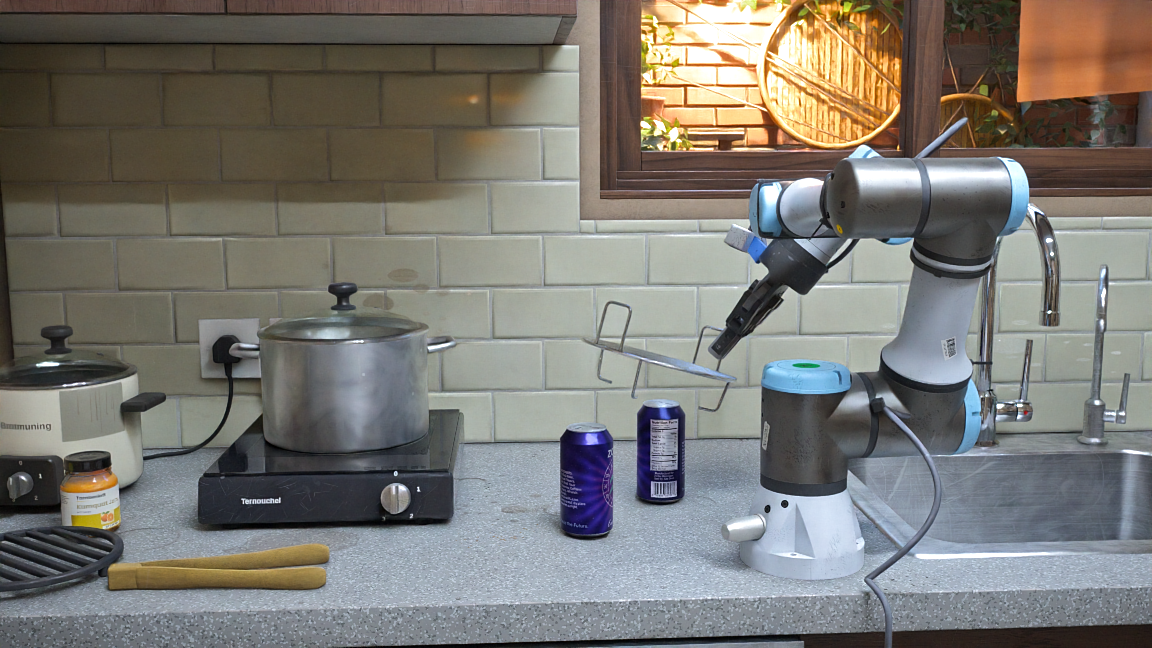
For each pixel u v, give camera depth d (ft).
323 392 4.447
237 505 4.215
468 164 5.316
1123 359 5.652
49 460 4.381
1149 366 5.662
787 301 5.505
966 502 5.292
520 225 5.371
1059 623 3.650
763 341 5.525
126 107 5.185
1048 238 4.708
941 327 3.618
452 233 5.363
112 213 5.249
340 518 4.235
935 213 3.386
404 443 4.626
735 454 5.302
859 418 3.719
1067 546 4.003
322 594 3.603
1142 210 5.585
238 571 3.633
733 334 4.568
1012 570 3.793
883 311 5.541
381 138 5.276
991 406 5.350
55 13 4.156
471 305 5.414
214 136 5.227
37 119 5.168
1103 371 5.654
